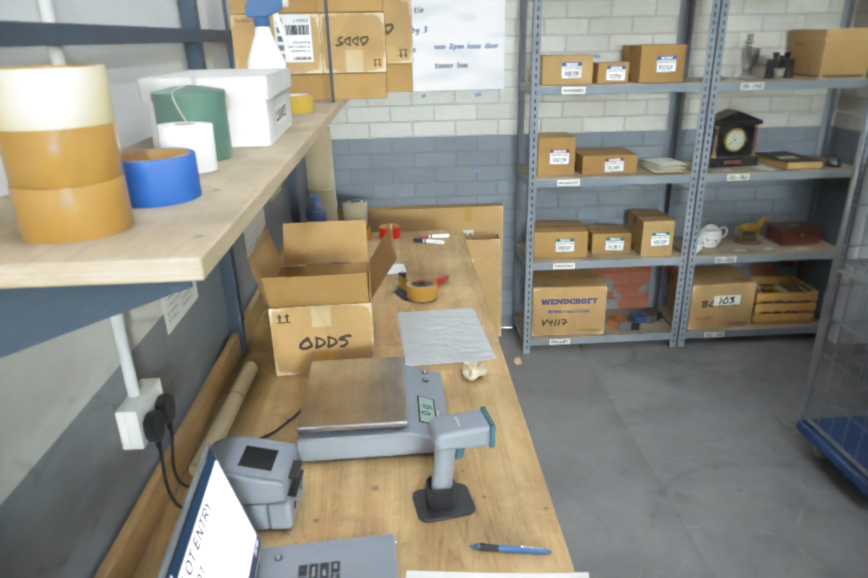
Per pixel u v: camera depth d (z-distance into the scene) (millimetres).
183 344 1414
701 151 3305
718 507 2459
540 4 2981
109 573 971
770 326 3723
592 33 3404
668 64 3192
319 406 1359
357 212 3192
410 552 1085
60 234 549
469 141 3571
